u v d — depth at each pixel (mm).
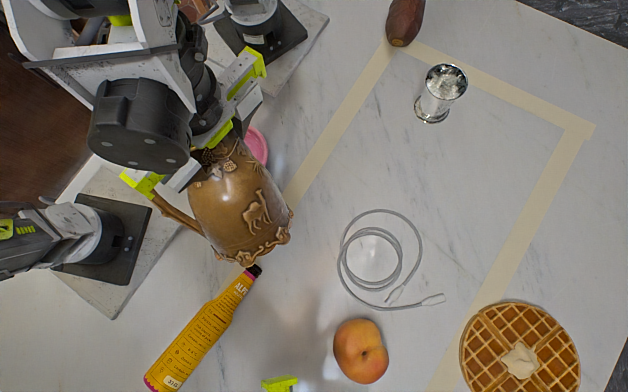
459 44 658
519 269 554
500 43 653
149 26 177
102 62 196
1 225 349
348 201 600
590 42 641
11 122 1107
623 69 624
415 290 557
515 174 591
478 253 564
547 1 640
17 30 172
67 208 497
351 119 636
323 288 568
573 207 572
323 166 618
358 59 665
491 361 512
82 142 1380
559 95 620
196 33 240
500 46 651
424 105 590
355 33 679
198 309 573
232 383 542
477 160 602
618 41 630
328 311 558
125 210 592
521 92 626
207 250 596
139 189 308
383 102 640
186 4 1846
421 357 533
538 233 566
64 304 590
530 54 643
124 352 564
